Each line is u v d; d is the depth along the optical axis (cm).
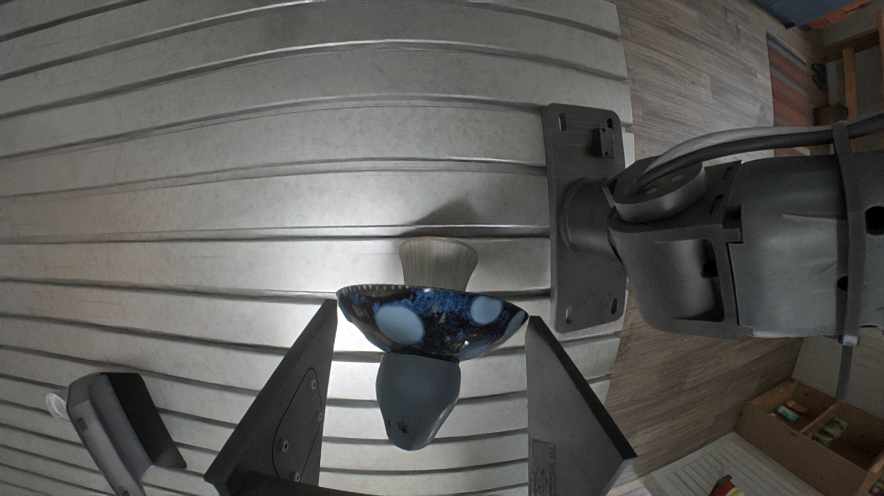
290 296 22.0
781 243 5.5
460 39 19.9
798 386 149.3
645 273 11.0
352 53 19.0
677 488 122.9
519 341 23.7
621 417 125.2
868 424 95.1
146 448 20.1
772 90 115.2
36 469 18.1
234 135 18.6
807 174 5.4
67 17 13.5
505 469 25.8
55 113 14.7
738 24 106.3
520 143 21.6
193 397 20.6
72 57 14.5
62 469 18.8
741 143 6.9
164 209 18.3
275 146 19.3
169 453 20.7
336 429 22.8
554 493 6.5
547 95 21.3
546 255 23.0
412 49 20.7
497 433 25.7
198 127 17.9
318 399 8.3
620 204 11.5
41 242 16.8
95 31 14.3
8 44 12.2
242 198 19.4
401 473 24.7
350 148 20.1
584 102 21.8
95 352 18.3
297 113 19.1
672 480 129.8
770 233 5.7
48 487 18.7
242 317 20.5
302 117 19.3
